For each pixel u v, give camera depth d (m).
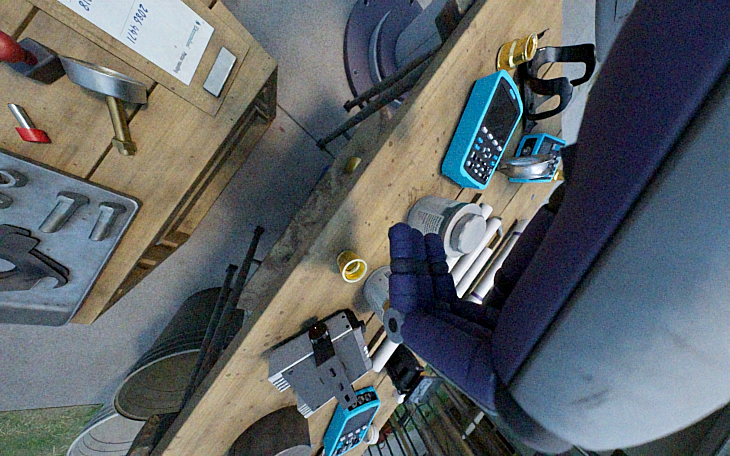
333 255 0.214
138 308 0.709
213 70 0.295
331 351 0.193
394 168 0.214
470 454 1.567
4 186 0.238
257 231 0.791
